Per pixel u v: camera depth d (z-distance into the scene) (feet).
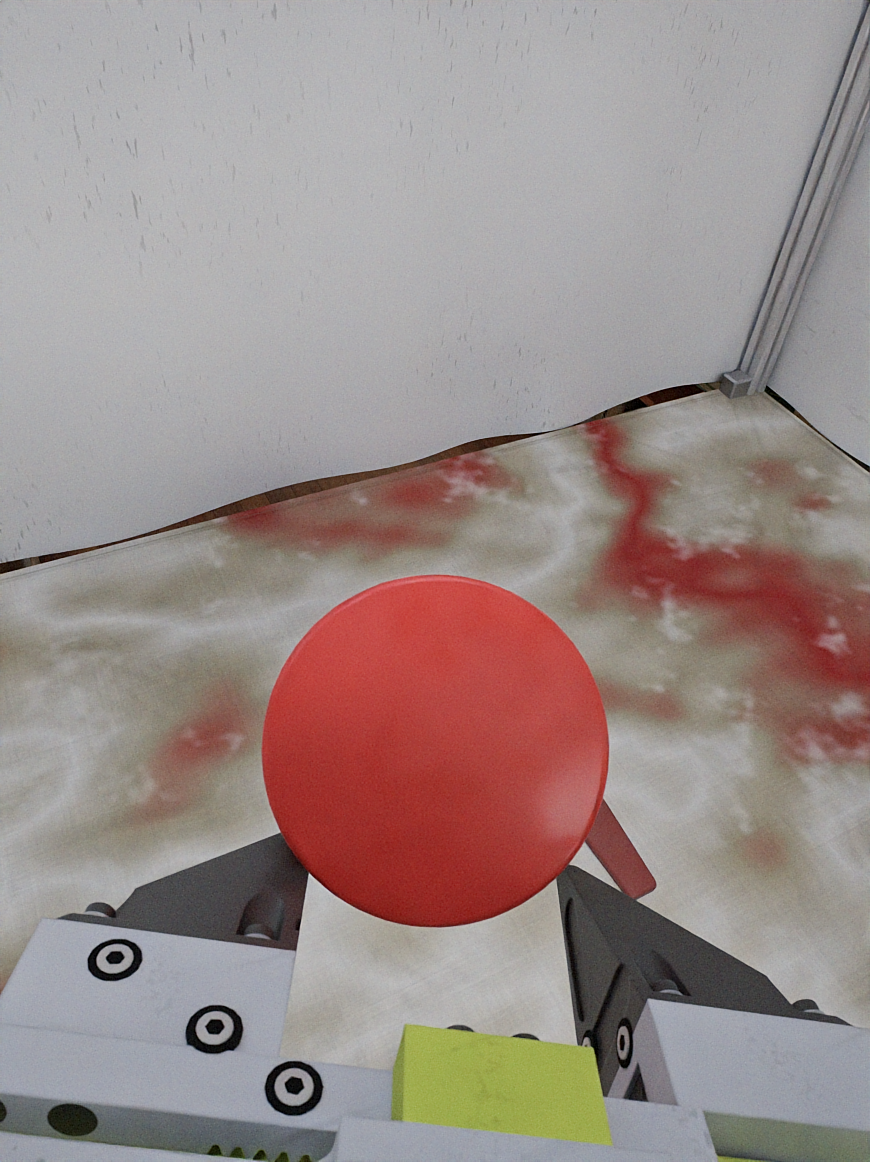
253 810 1.540
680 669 1.826
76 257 1.548
